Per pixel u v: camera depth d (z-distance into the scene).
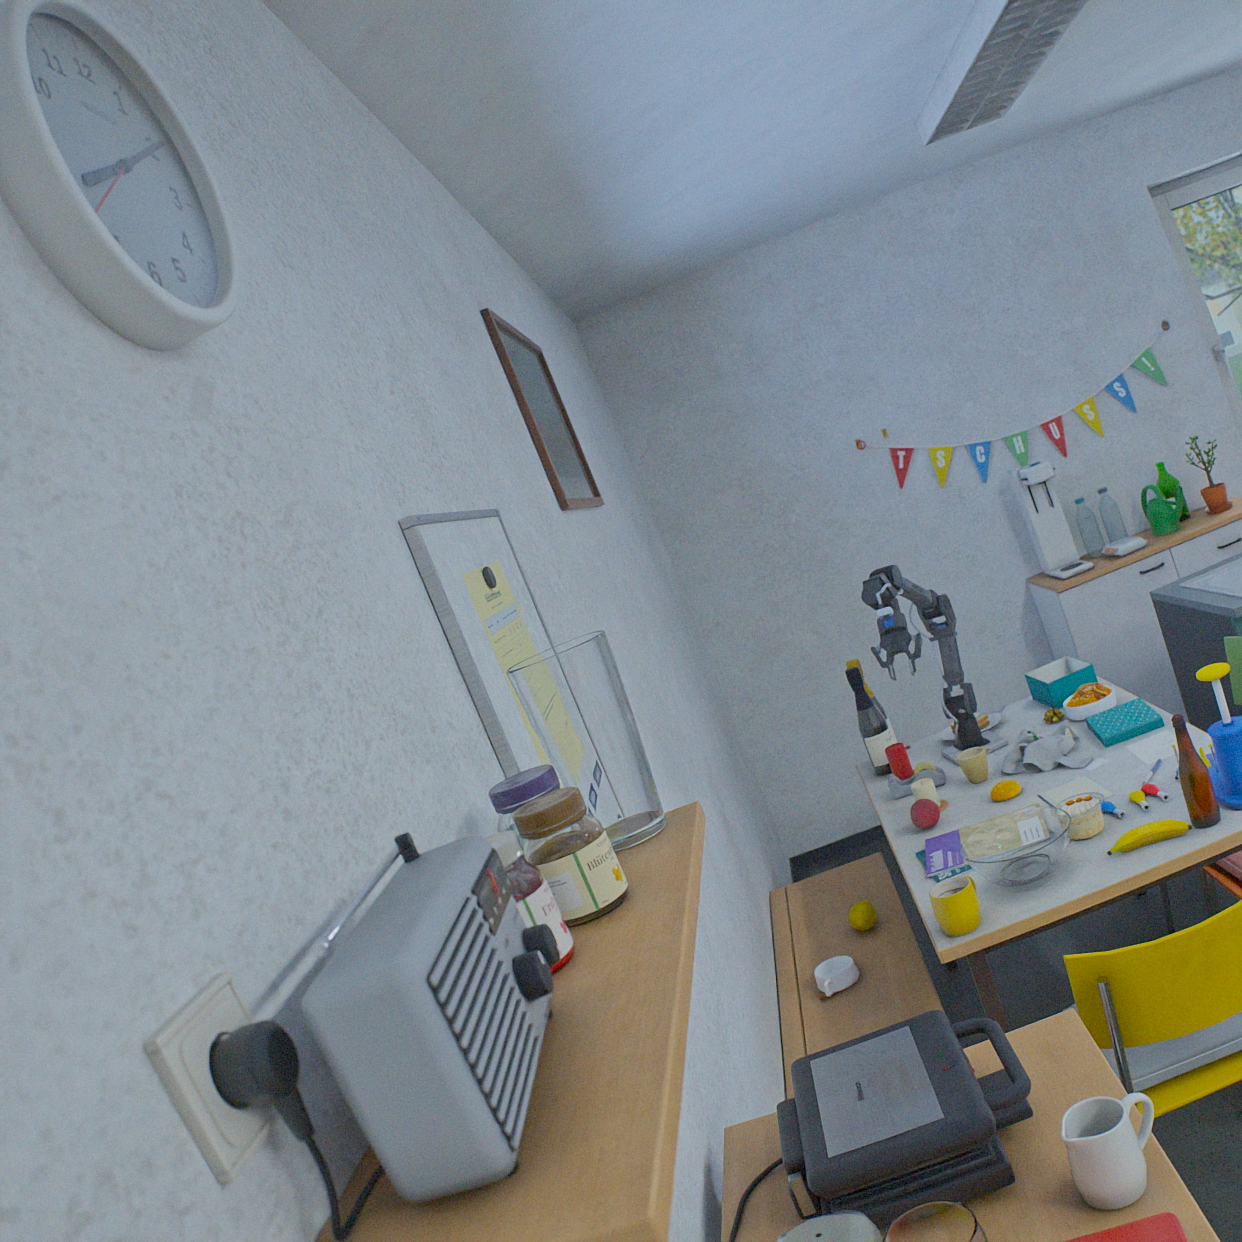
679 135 2.632
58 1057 0.400
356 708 0.850
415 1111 0.486
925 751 3.097
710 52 2.162
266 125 1.177
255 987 0.563
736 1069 1.763
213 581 0.695
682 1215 1.139
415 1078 0.484
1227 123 4.006
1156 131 4.049
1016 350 4.257
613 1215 0.444
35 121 0.565
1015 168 4.144
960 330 4.271
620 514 3.323
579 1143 0.517
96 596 0.556
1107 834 2.044
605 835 0.867
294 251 1.119
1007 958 3.155
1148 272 4.144
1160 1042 1.716
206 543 0.704
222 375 0.824
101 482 0.599
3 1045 0.374
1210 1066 1.639
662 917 0.795
